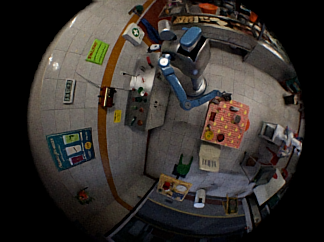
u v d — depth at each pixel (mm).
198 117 1895
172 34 393
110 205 1068
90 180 775
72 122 563
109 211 885
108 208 954
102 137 1033
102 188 993
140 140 2059
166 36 413
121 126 1381
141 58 1272
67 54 236
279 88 723
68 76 378
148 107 1312
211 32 856
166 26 342
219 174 1760
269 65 609
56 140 349
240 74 1343
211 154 1450
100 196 898
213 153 1435
